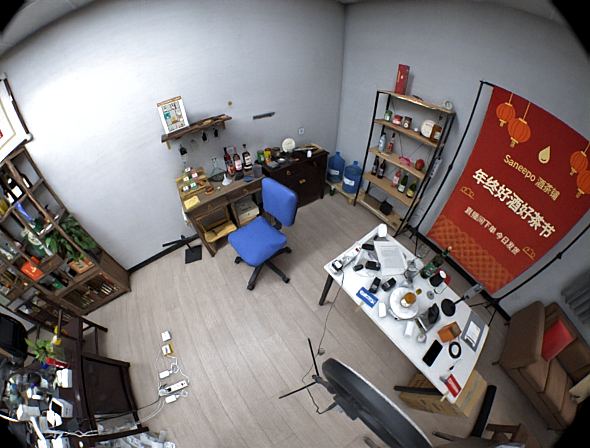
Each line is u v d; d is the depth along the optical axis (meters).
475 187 1.069
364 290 0.985
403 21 0.907
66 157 0.791
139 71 0.847
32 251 0.770
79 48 0.395
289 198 1.376
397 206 2.282
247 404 1.025
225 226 2.103
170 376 1.119
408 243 2.097
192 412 0.917
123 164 1.221
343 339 1.403
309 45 1.451
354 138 2.388
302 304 1.670
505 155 0.730
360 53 1.532
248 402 1.038
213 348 1.361
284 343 1.412
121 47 0.623
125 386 0.871
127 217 1.516
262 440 0.804
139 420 0.701
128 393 0.834
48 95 0.417
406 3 0.738
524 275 0.883
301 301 1.692
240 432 0.843
